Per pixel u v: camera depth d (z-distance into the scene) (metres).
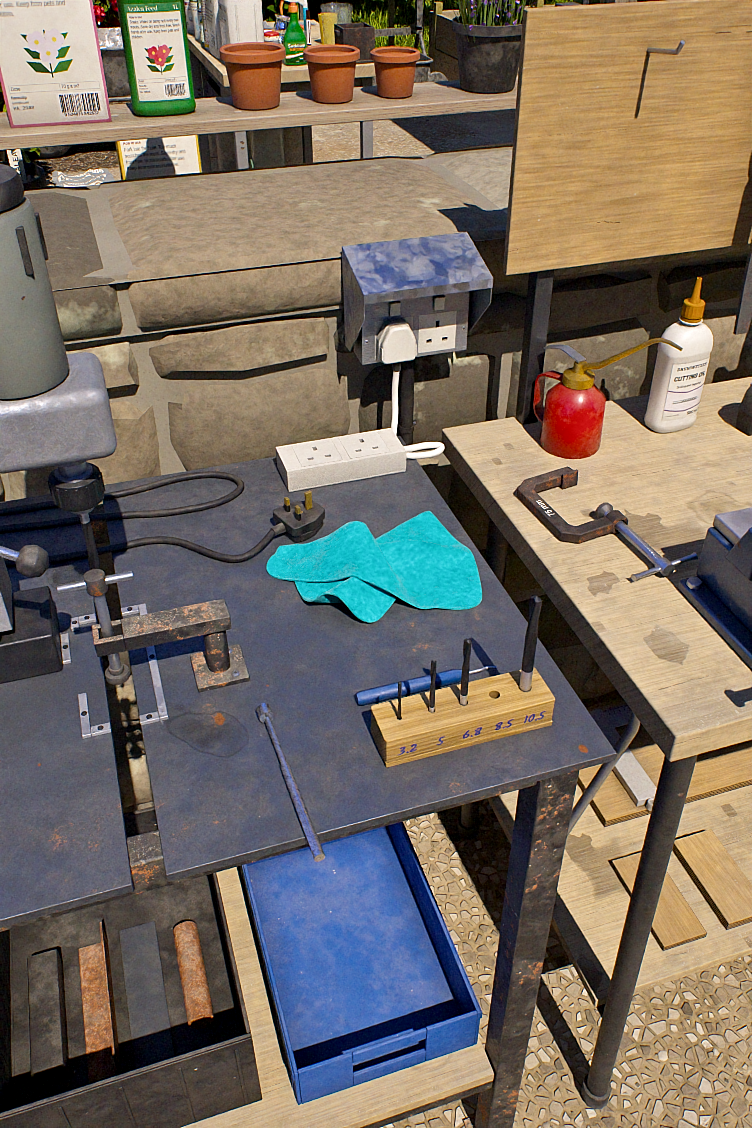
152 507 1.149
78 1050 1.228
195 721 0.872
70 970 1.314
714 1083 1.443
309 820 0.774
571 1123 1.399
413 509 1.144
